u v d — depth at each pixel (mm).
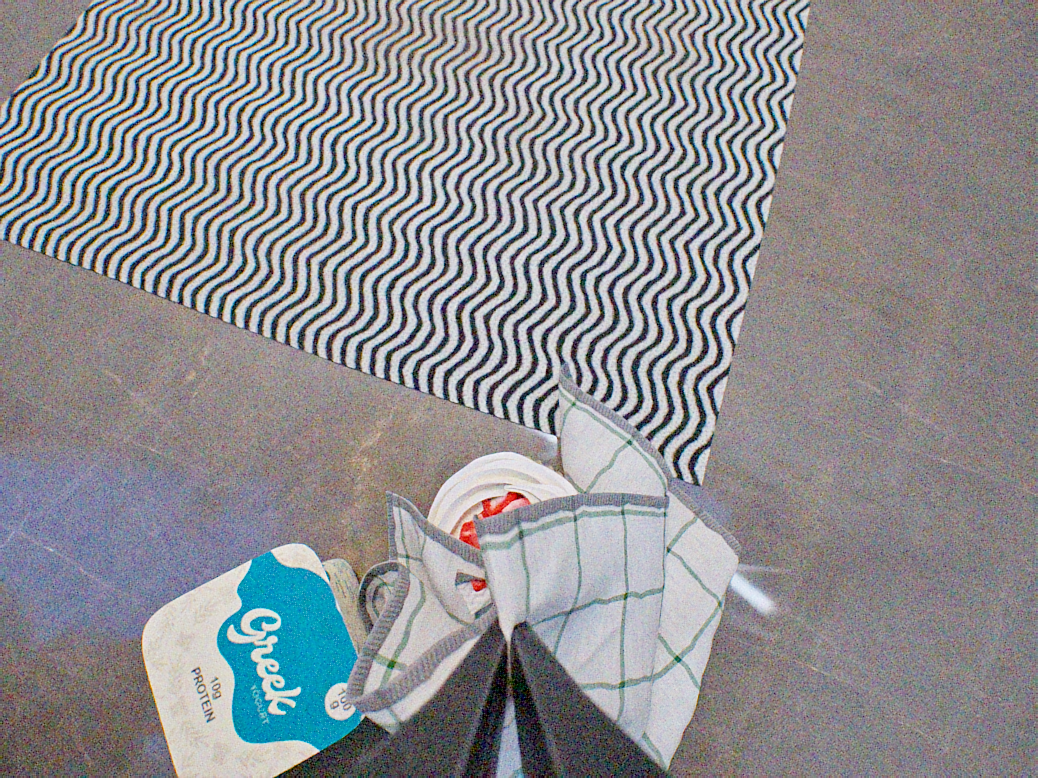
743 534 192
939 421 206
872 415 206
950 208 237
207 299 220
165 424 204
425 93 255
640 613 156
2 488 196
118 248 227
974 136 250
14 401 207
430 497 196
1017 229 233
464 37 267
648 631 159
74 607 184
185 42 265
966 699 176
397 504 180
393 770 57
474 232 231
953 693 176
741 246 229
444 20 271
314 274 224
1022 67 263
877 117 253
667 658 172
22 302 221
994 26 272
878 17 274
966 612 184
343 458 200
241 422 205
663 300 220
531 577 108
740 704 175
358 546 190
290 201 235
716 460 201
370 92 255
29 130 248
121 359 213
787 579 187
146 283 222
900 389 210
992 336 217
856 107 255
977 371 212
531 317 218
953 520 194
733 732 172
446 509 156
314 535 191
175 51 263
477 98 254
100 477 198
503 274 224
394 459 200
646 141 247
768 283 225
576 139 247
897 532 192
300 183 239
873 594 186
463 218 233
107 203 235
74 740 171
